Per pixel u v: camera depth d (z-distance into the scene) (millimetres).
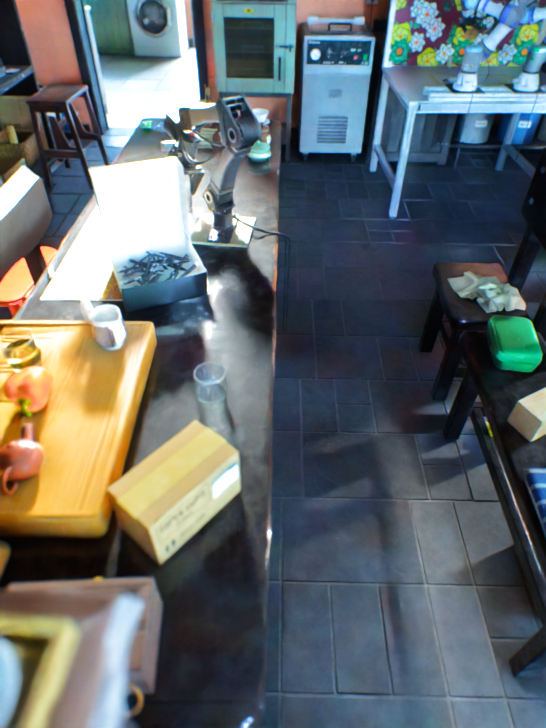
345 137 3865
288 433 2005
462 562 1625
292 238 3135
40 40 3943
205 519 901
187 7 6599
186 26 6742
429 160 3995
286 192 3615
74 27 3866
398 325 2513
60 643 346
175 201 1452
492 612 1512
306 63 3531
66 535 875
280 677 1384
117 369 1102
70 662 359
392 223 3291
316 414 2079
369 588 1561
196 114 1458
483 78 3213
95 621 380
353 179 3791
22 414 1008
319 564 1615
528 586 1547
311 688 1363
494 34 2733
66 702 342
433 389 2135
